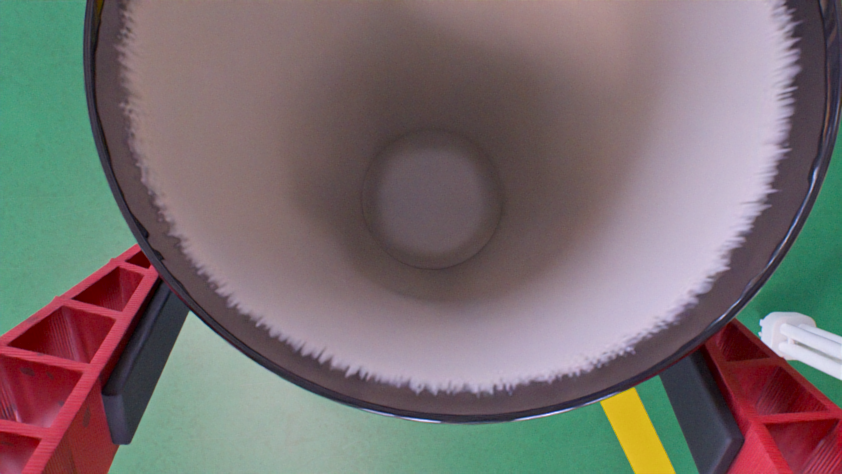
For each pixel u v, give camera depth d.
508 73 0.157
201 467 0.531
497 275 0.153
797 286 0.533
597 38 0.120
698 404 0.081
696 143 0.097
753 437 0.073
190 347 0.521
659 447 0.542
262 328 0.076
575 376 0.076
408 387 0.076
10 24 0.492
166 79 0.086
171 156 0.084
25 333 0.073
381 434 0.533
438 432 0.535
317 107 0.145
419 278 0.177
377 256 0.183
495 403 0.074
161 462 0.530
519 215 0.183
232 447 0.530
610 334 0.082
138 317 0.078
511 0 0.130
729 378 0.080
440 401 0.074
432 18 0.142
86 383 0.067
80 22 0.493
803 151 0.077
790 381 0.082
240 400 0.527
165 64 0.086
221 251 0.083
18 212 0.506
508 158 0.191
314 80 0.136
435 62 0.163
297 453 0.533
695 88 0.098
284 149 0.127
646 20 0.106
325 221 0.149
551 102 0.150
